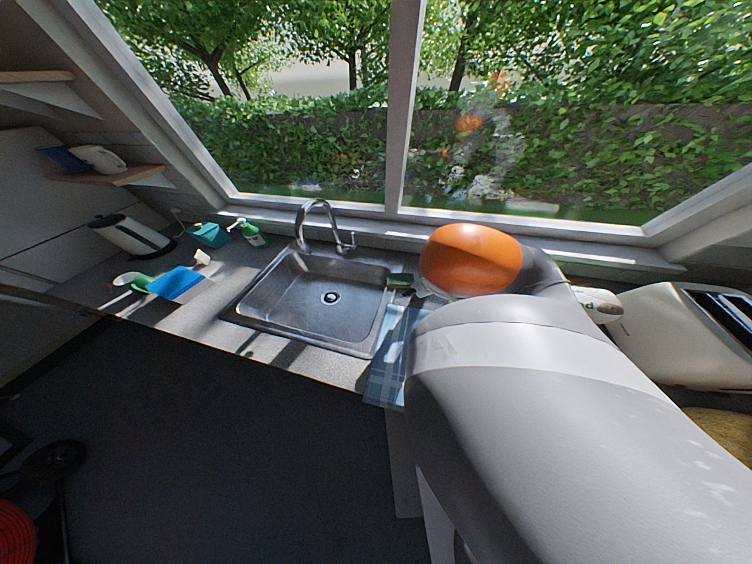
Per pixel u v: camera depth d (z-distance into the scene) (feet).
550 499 0.197
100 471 3.200
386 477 2.986
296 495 2.905
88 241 2.784
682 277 1.894
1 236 2.195
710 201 1.513
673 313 1.365
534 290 0.737
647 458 0.199
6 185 2.147
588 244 2.020
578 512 0.184
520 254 0.762
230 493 2.954
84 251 2.774
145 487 3.045
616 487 0.186
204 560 2.551
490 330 0.376
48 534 2.696
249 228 2.637
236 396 3.860
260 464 3.160
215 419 3.614
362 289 2.893
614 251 1.929
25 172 2.227
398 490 2.864
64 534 2.682
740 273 1.702
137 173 2.177
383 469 3.048
